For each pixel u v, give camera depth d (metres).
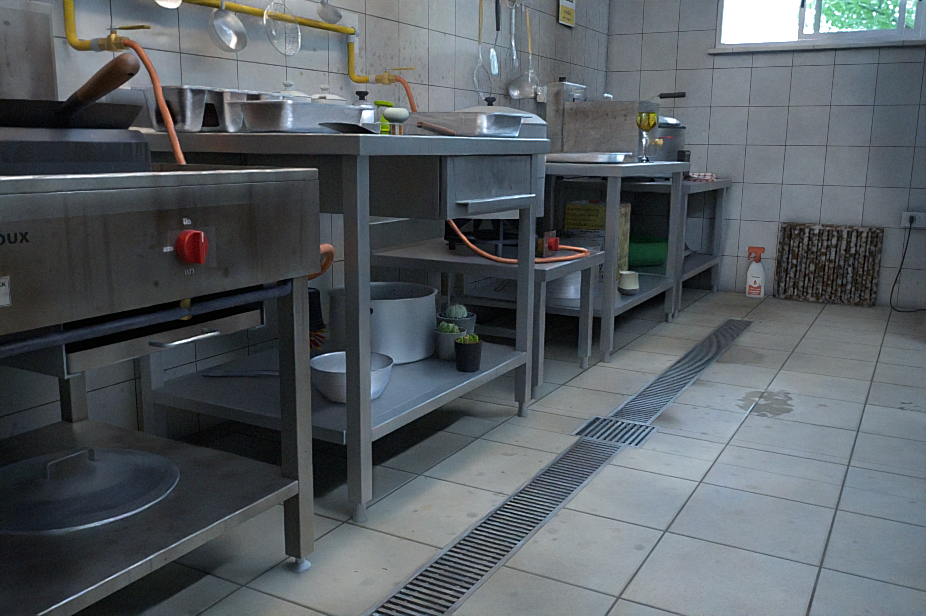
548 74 4.087
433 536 1.707
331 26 2.555
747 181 4.513
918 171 4.119
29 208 0.983
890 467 2.111
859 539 1.719
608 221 2.992
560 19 4.105
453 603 1.469
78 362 1.096
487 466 2.083
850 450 2.226
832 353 3.282
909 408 2.595
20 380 1.822
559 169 3.022
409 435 2.297
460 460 2.120
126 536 1.290
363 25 2.758
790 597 1.493
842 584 1.540
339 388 1.876
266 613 1.421
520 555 1.633
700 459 2.149
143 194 1.123
